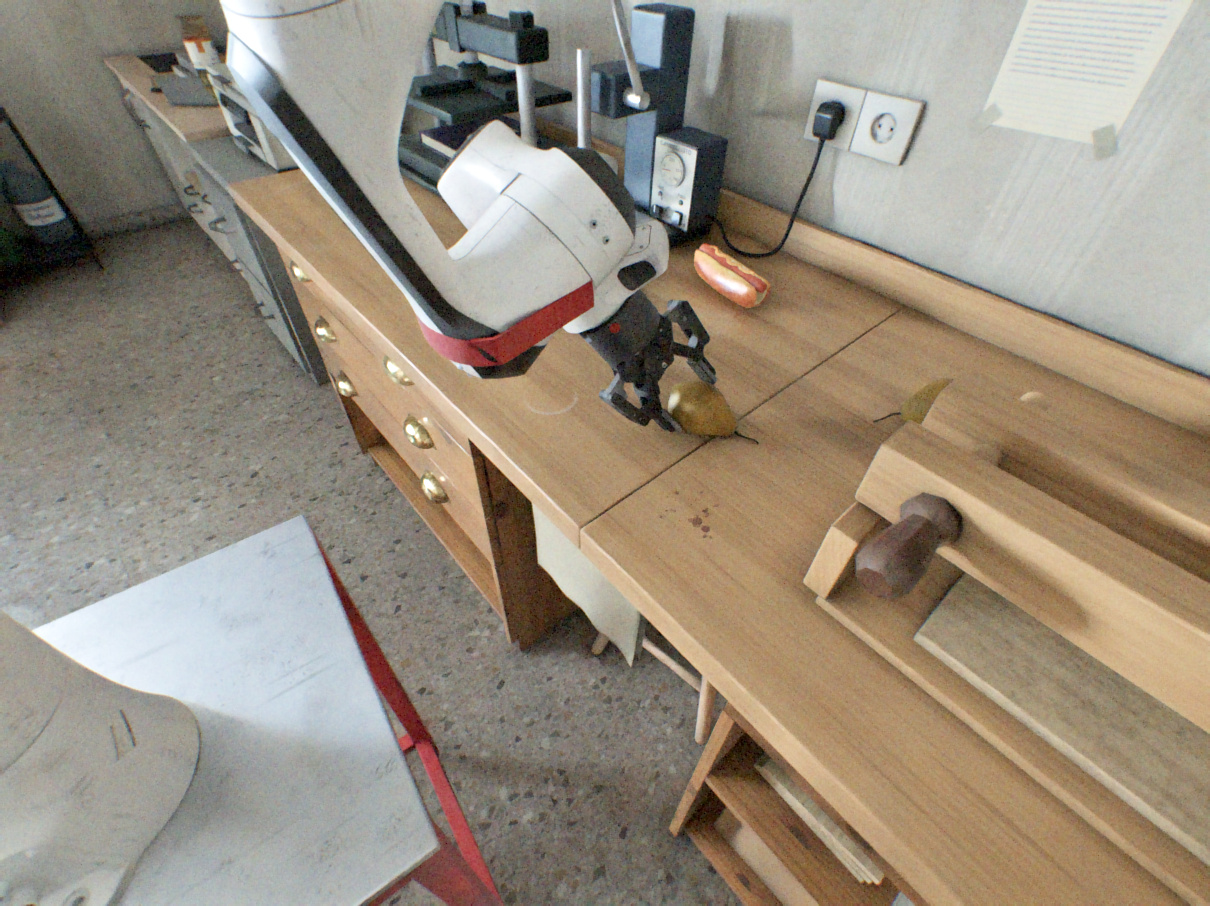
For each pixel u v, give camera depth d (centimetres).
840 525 44.3
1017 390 73.2
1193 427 67.8
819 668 46.0
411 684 129.9
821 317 84.7
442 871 46.4
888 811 38.8
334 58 22.7
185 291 250.7
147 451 180.3
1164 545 39.0
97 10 244.1
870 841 40.3
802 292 90.0
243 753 45.8
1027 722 41.7
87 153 265.7
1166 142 61.0
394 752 46.1
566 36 119.4
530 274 37.7
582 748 121.2
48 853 34.7
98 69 253.6
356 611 74.4
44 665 34.6
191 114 195.1
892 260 85.9
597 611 70.0
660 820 112.1
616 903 102.7
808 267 96.1
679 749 121.5
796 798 72.7
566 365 74.4
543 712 126.3
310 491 170.3
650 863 107.1
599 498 58.2
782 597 50.5
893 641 46.5
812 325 83.0
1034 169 70.5
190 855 40.9
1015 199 73.4
